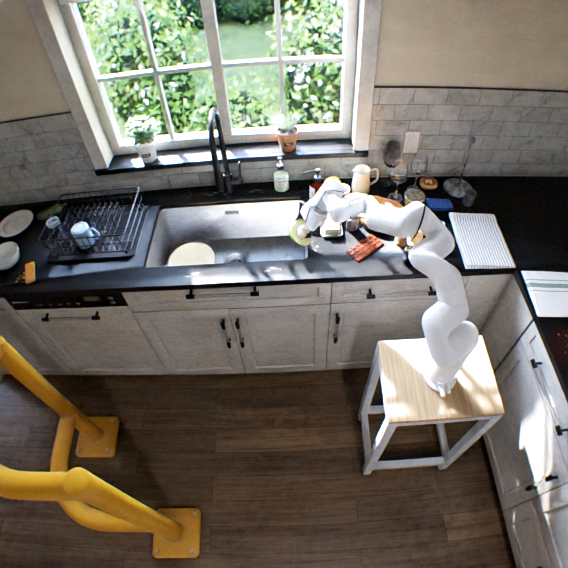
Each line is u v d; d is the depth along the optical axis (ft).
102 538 5.928
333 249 5.552
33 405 7.434
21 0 4.229
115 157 6.375
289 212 6.564
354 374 7.652
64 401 5.776
